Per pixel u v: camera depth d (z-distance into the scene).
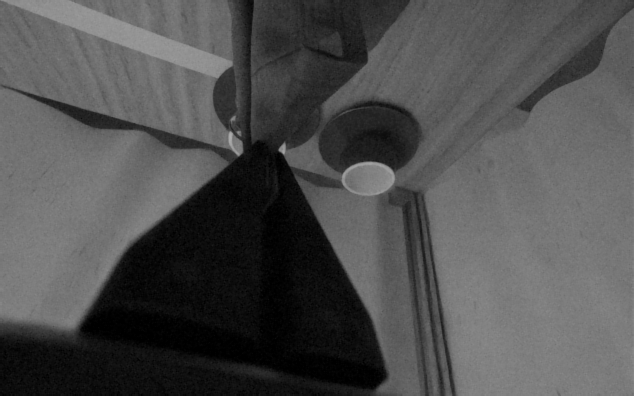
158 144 0.515
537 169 0.386
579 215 0.320
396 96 0.405
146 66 0.400
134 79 0.418
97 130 0.503
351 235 0.524
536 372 0.318
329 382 0.051
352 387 0.053
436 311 0.442
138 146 0.486
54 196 0.414
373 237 0.526
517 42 0.335
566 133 0.346
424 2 0.310
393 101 0.412
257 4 0.147
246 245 0.055
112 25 0.359
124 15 0.348
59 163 0.452
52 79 0.432
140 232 0.424
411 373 0.434
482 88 0.384
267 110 0.117
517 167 0.403
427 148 0.479
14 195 0.406
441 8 0.313
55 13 0.355
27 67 0.420
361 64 0.104
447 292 0.450
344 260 0.493
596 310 0.287
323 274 0.063
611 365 0.265
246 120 0.128
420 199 0.564
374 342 0.056
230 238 0.054
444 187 0.538
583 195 0.314
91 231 0.400
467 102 0.403
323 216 0.544
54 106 0.586
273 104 0.117
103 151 0.470
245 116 0.128
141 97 0.443
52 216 0.393
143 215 0.445
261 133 0.114
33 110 0.460
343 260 0.493
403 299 0.498
